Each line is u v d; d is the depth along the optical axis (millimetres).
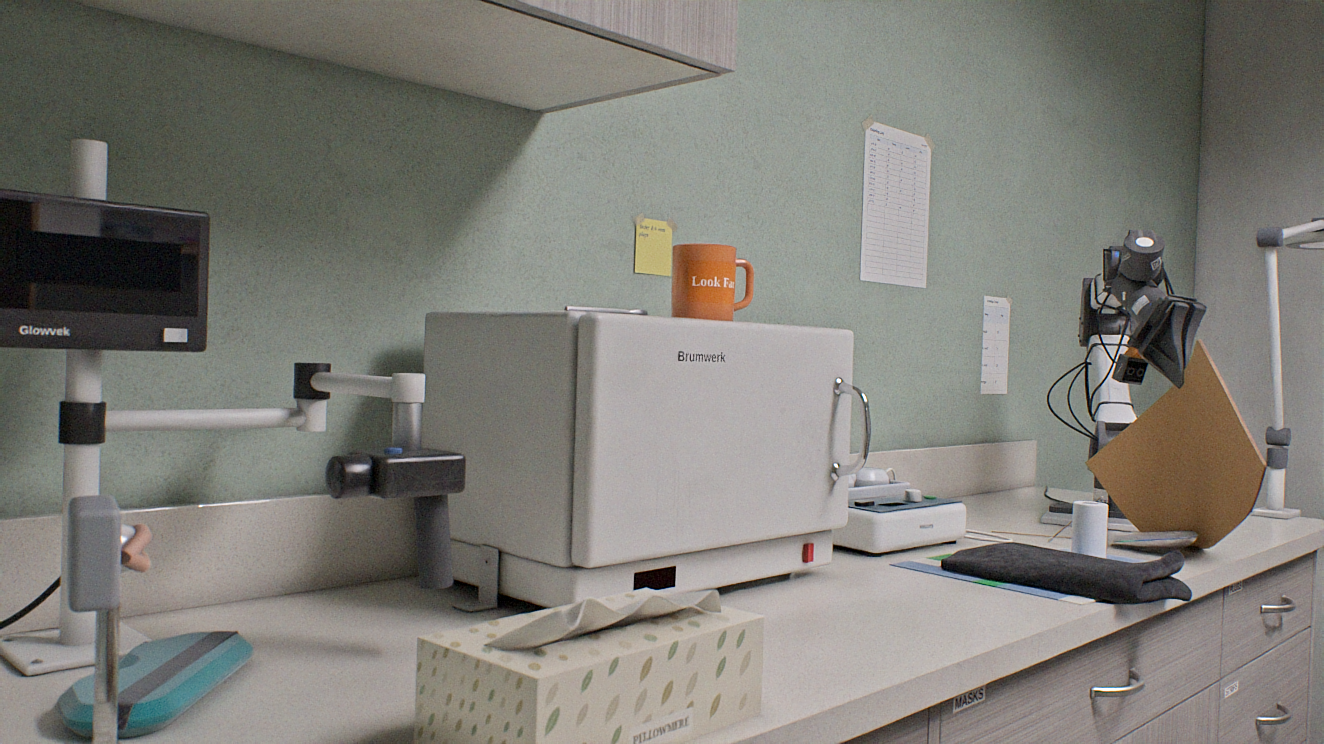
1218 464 1498
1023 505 1981
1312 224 2033
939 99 2014
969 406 2136
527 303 1335
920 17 1957
